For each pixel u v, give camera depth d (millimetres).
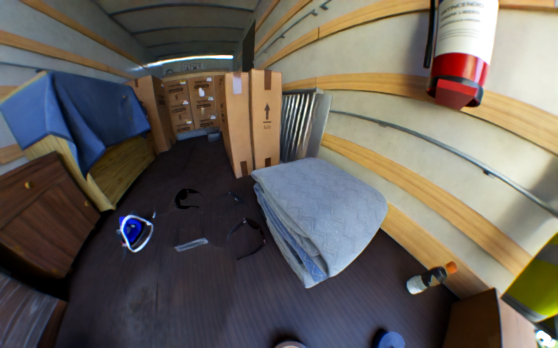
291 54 709
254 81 551
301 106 737
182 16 607
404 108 303
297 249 305
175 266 313
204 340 146
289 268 381
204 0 489
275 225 411
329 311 248
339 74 473
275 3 527
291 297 294
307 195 358
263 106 661
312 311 253
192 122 2025
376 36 245
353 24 273
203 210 582
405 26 140
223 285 304
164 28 656
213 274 329
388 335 130
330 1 269
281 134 1000
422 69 184
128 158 604
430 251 269
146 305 158
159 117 1164
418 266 301
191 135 1953
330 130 682
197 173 899
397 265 335
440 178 245
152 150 1134
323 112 614
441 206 240
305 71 673
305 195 358
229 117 621
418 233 325
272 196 361
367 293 275
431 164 269
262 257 413
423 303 174
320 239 229
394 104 331
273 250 441
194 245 399
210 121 2236
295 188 391
